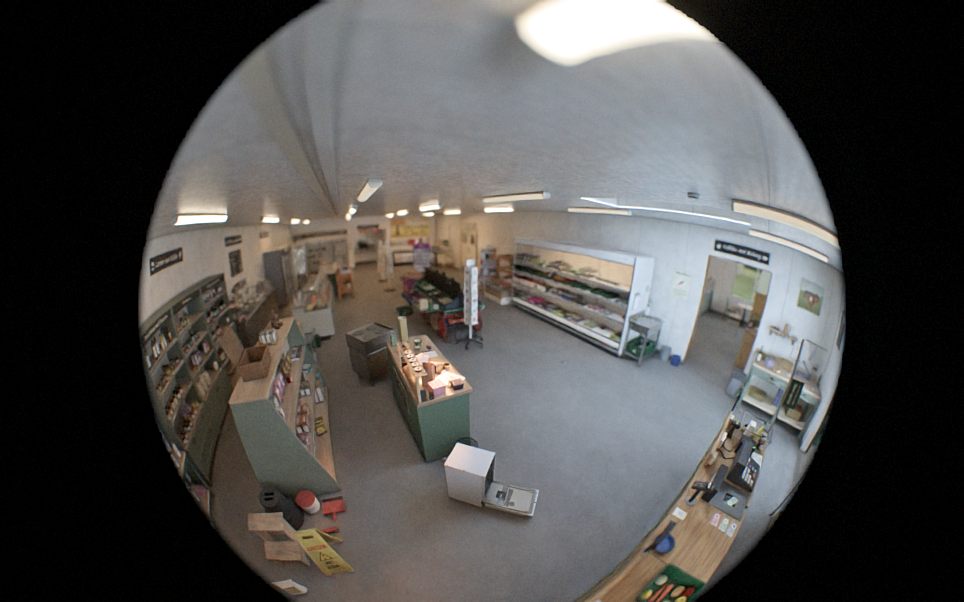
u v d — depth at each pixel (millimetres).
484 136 1051
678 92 396
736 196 1179
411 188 2893
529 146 1182
